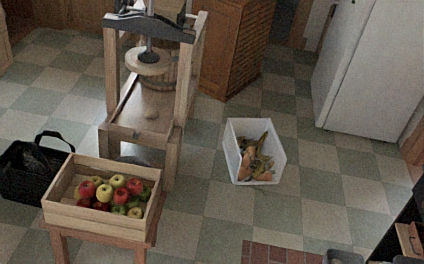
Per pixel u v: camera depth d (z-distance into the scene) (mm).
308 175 2767
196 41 2210
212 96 3306
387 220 2554
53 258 2014
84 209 1616
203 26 2401
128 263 2055
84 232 1704
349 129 3122
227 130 2796
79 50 3574
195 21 2408
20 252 2012
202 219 2341
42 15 3721
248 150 2678
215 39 3034
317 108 3191
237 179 2623
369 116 3023
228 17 2873
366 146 3122
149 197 1849
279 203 2527
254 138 2926
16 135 2640
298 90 3612
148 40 2019
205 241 2227
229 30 2910
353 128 3111
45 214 1671
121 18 1952
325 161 2909
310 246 2308
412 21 2530
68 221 1683
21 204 2232
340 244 2351
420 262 1475
